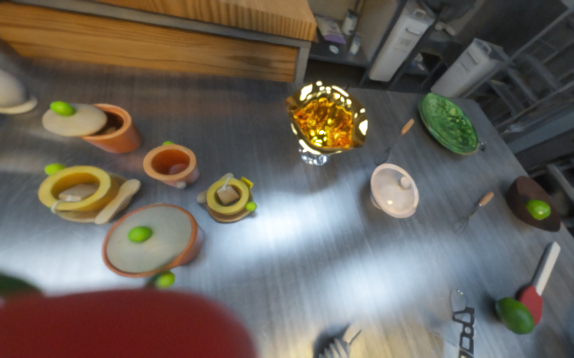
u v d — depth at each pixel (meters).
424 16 1.556
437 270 0.362
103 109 0.232
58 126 0.197
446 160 0.532
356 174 0.389
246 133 0.336
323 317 0.260
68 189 0.198
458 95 2.215
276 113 0.379
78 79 0.272
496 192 0.558
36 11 0.251
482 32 2.360
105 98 0.275
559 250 0.527
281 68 0.451
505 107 2.267
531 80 2.034
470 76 1.950
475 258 0.413
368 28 1.838
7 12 0.243
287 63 0.444
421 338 0.297
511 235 0.496
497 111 2.344
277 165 0.331
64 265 0.194
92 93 0.271
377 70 1.860
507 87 1.952
